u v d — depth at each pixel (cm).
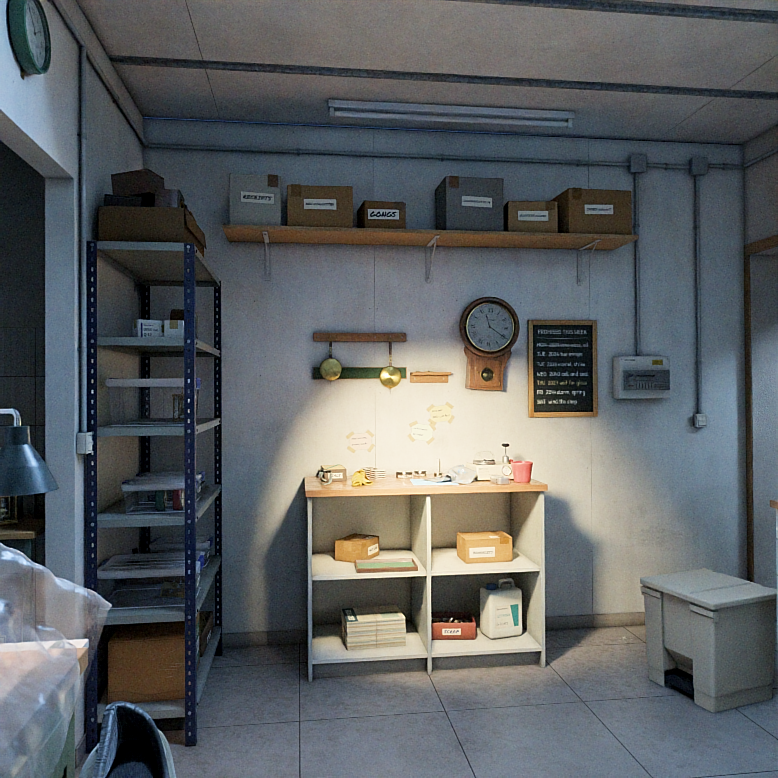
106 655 282.6
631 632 374.7
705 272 395.0
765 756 247.8
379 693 301.2
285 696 298.8
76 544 245.2
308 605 313.9
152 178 268.6
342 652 322.9
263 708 287.6
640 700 292.9
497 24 267.1
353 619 329.1
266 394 361.3
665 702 290.9
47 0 218.6
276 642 359.6
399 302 371.3
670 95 332.7
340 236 348.6
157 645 264.2
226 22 264.4
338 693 301.4
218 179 359.4
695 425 390.6
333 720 276.8
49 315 243.2
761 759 245.9
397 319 371.0
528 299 380.8
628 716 278.7
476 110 343.5
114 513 267.3
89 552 253.6
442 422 373.6
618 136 386.4
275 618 360.5
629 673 320.7
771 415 393.9
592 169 386.7
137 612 258.8
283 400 362.4
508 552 340.3
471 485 324.9
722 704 282.9
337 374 362.4
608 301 387.0
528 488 325.7
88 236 260.9
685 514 391.5
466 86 321.5
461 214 347.8
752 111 352.6
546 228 354.8
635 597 386.9
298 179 364.9
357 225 363.5
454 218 347.3
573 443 383.3
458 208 347.6
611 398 386.5
